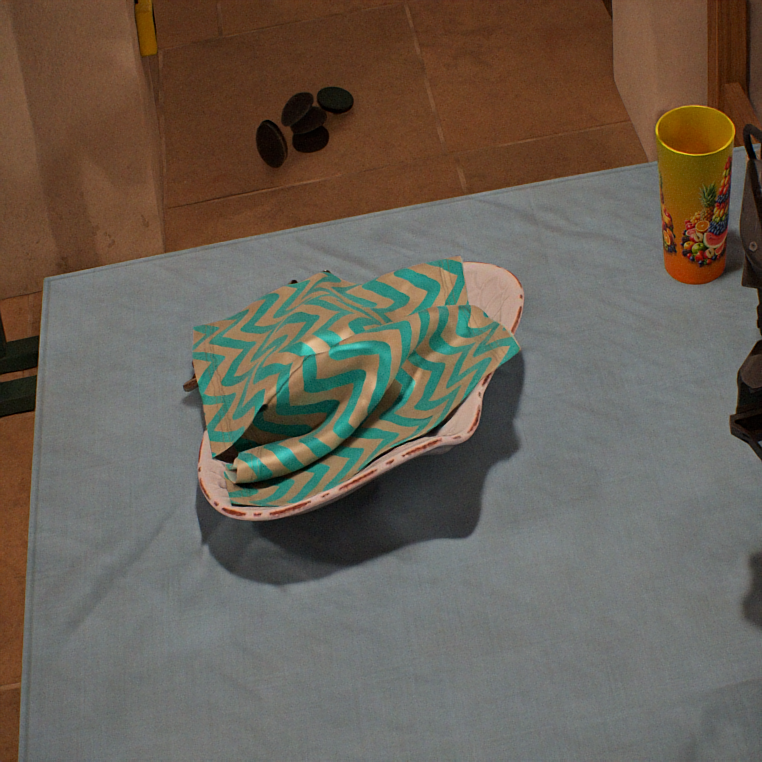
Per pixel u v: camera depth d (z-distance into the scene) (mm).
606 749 1284
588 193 1810
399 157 3488
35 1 3006
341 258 1774
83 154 3167
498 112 3571
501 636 1379
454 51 3773
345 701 1348
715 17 3114
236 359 1630
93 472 1577
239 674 1380
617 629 1370
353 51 3822
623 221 1768
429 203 1828
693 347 1611
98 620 1440
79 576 1481
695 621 1365
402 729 1322
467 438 1422
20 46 3043
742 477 1477
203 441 1549
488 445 1545
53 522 1534
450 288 1644
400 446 1457
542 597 1405
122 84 3110
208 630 1419
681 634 1357
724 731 1281
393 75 3727
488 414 1575
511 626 1386
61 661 1410
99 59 3080
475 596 1414
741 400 1315
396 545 1467
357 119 3612
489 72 3692
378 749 1310
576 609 1391
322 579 1448
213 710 1356
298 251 1792
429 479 1521
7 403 3016
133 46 3092
